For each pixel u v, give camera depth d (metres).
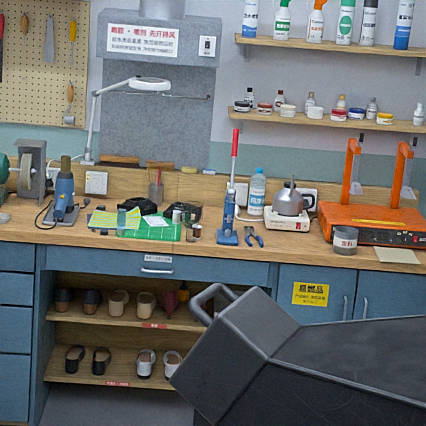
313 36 3.686
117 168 3.921
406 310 3.559
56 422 3.899
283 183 3.939
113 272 3.517
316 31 3.680
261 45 3.843
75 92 3.876
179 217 3.677
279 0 3.795
